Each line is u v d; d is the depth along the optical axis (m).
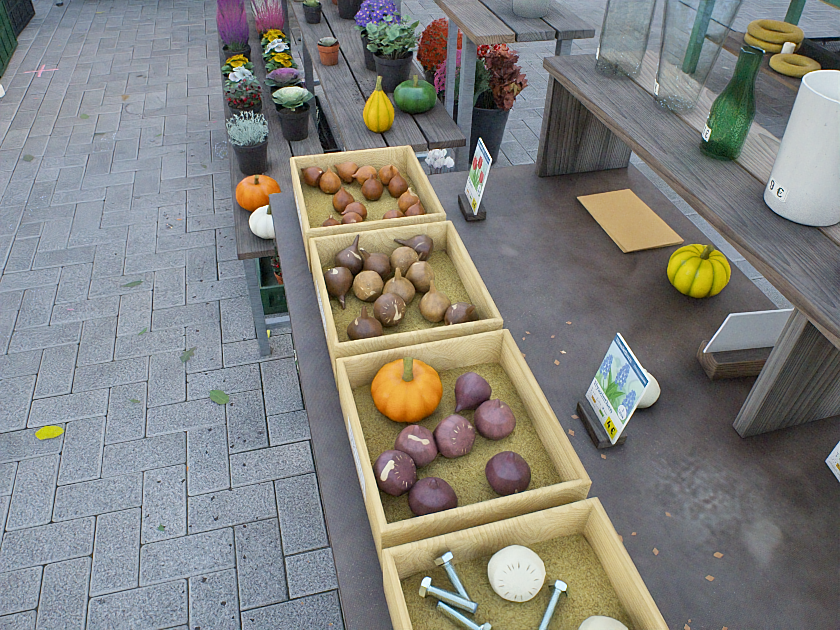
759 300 1.073
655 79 1.052
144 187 2.751
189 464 1.713
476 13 1.568
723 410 0.893
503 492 0.726
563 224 1.228
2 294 2.210
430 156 2.464
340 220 1.155
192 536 1.559
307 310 1.030
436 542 0.647
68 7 4.610
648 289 1.088
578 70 1.173
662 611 0.682
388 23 1.839
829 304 0.692
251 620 1.410
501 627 0.630
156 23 4.346
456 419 0.766
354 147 1.566
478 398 0.810
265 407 1.872
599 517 0.673
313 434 0.848
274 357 2.016
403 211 1.165
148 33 4.193
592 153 1.352
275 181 1.800
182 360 1.993
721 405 0.900
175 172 2.847
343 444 0.838
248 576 1.488
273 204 1.258
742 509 0.776
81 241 2.450
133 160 2.922
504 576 0.631
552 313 1.037
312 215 1.170
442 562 0.640
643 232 1.202
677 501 0.783
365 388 0.865
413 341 0.879
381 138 1.604
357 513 0.763
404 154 1.274
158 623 1.399
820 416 0.876
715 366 0.917
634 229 1.209
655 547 0.738
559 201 1.289
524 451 0.791
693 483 0.803
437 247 1.098
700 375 0.942
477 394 0.808
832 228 0.805
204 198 2.693
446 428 0.759
